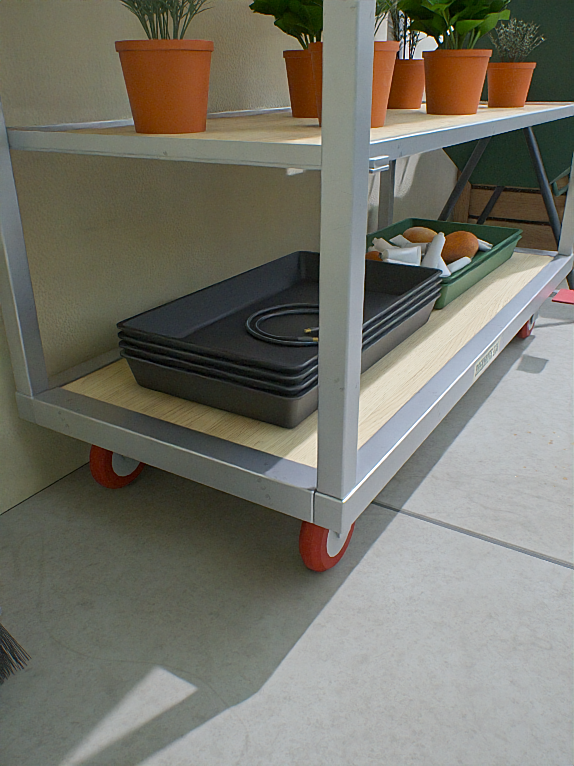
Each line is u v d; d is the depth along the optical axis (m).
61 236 1.070
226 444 0.872
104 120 1.038
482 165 1.941
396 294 1.319
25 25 0.941
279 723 0.727
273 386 0.875
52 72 0.994
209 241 1.396
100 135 0.799
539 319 1.928
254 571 0.952
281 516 1.071
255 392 0.905
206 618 0.870
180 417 0.952
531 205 2.541
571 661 0.801
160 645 0.829
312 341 1.076
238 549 0.997
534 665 0.796
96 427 0.944
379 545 1.003
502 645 0.825
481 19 1.231
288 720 0.731
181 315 1.116
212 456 0.845
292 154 0.674
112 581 0.935
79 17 1.014
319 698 0.756
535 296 1.454
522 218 2.574
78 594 0.912
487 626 0.853
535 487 1.141
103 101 1.086
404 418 0.935
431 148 0.791
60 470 1.174
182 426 0.919
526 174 1.887
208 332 1.132
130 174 1.169
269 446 0.875
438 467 1.202
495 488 1.139
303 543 0.894
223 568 0.958
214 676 0.785
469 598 0.899
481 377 1.560
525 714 0.735
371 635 0.841
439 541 1.010
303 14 1.155
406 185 2.231
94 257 1.138
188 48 0.848
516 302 1.411
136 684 0.776
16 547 1.005
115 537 1.025
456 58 1.232
